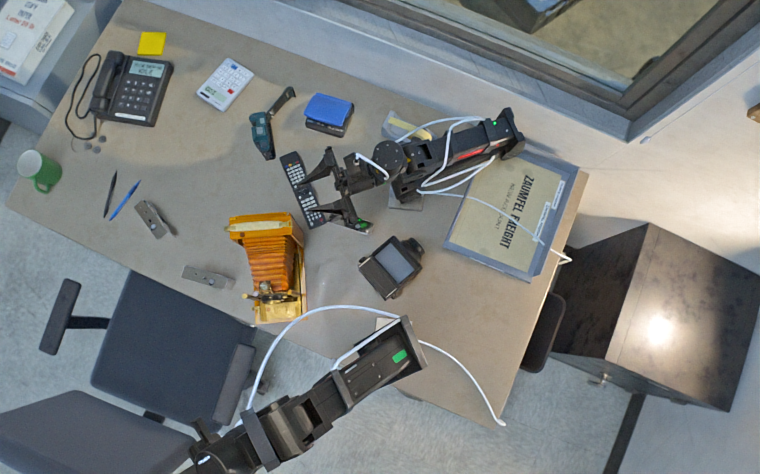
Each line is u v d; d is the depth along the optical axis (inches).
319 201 48.23
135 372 55.55
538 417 73.18
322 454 71.91
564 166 47.84
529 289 47.09
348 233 47.75
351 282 46.97
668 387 50.44
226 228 39.22
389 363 26.94
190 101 49.81
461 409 45.17
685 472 54.43
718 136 33.98
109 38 51.01
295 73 50.45
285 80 50.30
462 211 47.86
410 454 72.09
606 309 55.20
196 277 44.43
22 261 75.95
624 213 54.31
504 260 47.12
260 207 48.05
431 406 73.27
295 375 73.74
